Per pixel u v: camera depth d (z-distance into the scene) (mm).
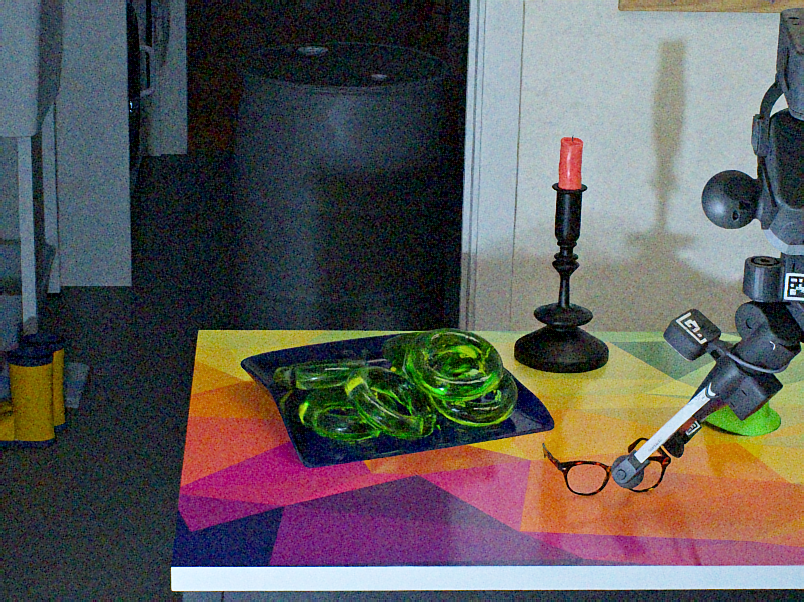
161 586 3778
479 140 3247
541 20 3190
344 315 4508
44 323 5094
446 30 8271
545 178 3272
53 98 4979
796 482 2497
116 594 3745
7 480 4205
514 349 2880
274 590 2261
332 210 4428
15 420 4357
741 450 2587
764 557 2301
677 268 3332
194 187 6265
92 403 4608
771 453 2580
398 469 2507
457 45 8290
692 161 3275
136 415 4548
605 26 3198
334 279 4481
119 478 4227
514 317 3344
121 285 5373
